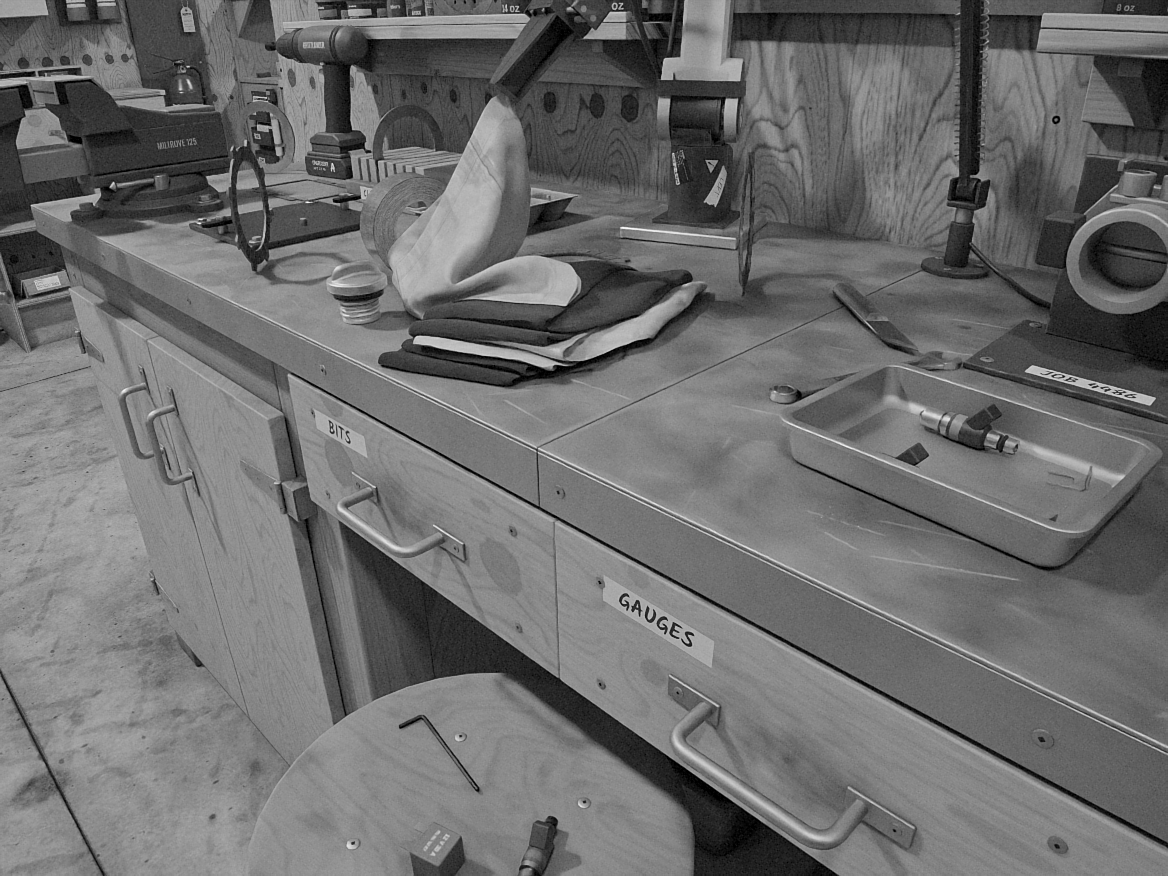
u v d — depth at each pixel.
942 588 0.388
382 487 0.695
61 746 1.449
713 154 0.948
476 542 0.613
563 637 0.572
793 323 0.718
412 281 0.753
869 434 0.521
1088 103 0.762
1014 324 0.711
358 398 0.674
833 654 0.404
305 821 0.602
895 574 0.399
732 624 0.446
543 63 0.689
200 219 1.076
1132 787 0.314
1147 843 0.317
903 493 0.442
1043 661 0.343
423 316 0.678
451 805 0.617
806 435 0.473
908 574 0.399
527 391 0.598
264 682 1.200
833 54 0.942
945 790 0.380
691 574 0.458
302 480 0.864
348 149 1.393
